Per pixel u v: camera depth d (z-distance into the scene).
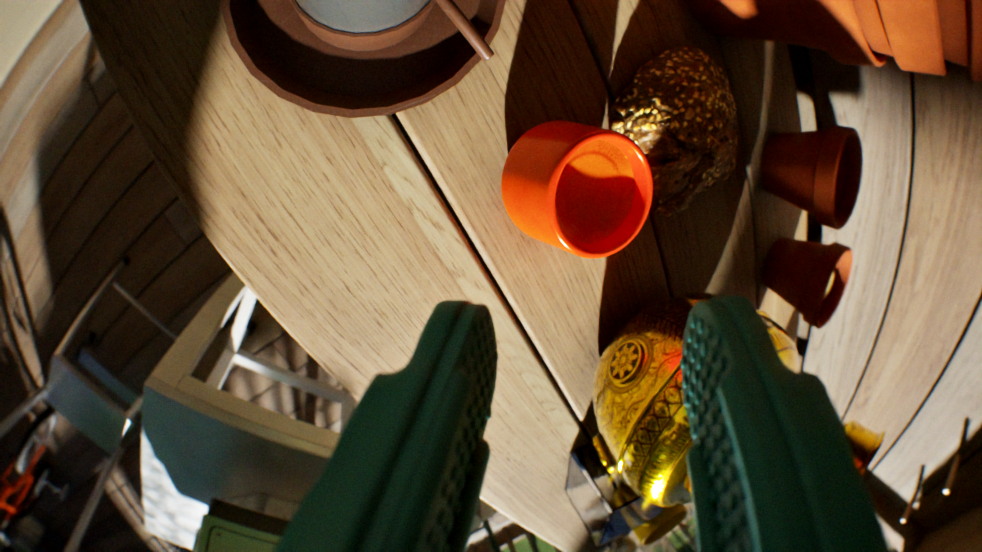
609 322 0.257
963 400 0.144
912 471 0.225
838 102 0.234
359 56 0.148
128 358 0.913
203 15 0.117
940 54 0.052
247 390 1.109
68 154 0.635
